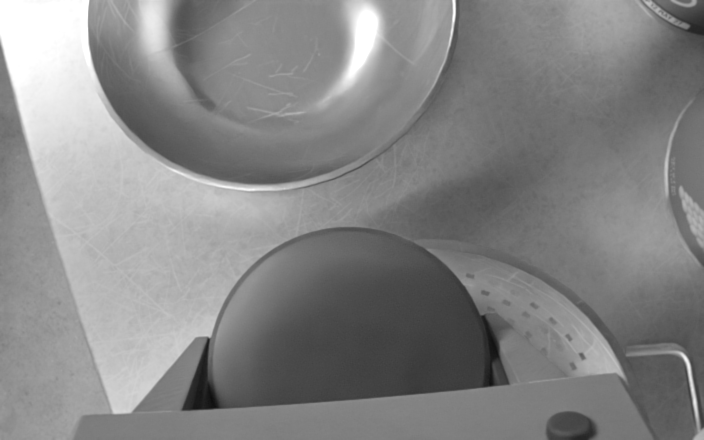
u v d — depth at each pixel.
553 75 0.576
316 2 0.584
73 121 0.574
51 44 0.583
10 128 1.501
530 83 0.575
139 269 0.559
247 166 0.539
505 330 0.180
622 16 0.582
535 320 0.500
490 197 0.564
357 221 0.562
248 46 0.579
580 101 0.573
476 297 0.510
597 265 0.557
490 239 0.560
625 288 0.554
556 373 0.156
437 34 0.526
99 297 0.556
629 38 0.580
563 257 0.558
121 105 0.510
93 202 0.565
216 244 0.561
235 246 0.560
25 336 1.445
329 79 0.575
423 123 0.572
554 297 0.467
